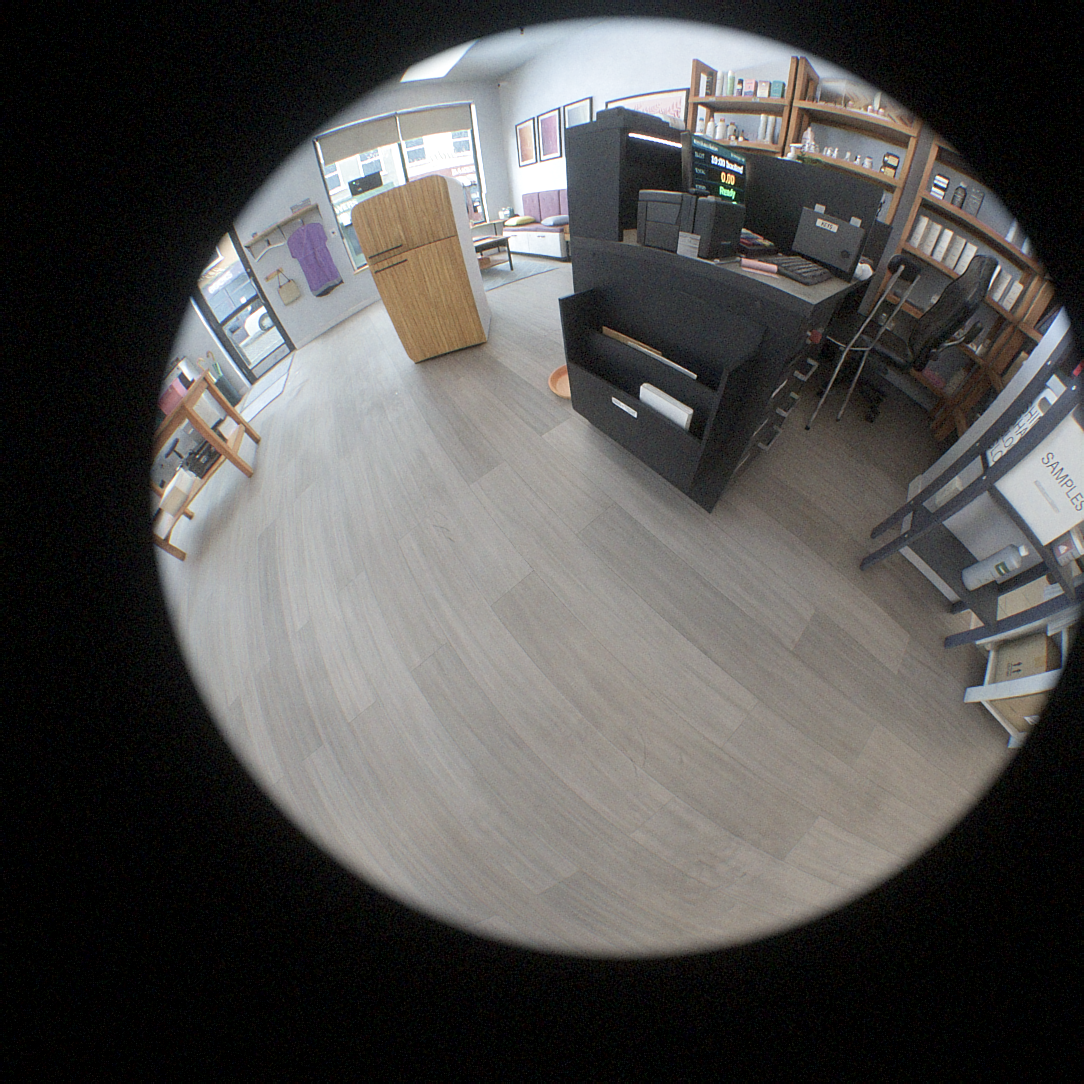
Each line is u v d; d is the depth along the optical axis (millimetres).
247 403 1614
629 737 601
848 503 1023
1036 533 280
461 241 1130
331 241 1741
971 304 535
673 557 899
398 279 1084
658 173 590
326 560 809
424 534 910
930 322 872
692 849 396
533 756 556
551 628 766
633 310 660
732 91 733
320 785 327
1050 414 192
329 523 902
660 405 684
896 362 993
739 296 459
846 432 1271
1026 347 679
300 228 1229
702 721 623
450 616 760
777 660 709
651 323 650
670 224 440
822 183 419
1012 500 330
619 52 779
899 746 477
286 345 2104
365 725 514
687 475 738
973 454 473
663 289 558
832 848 318
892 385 1644
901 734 500
